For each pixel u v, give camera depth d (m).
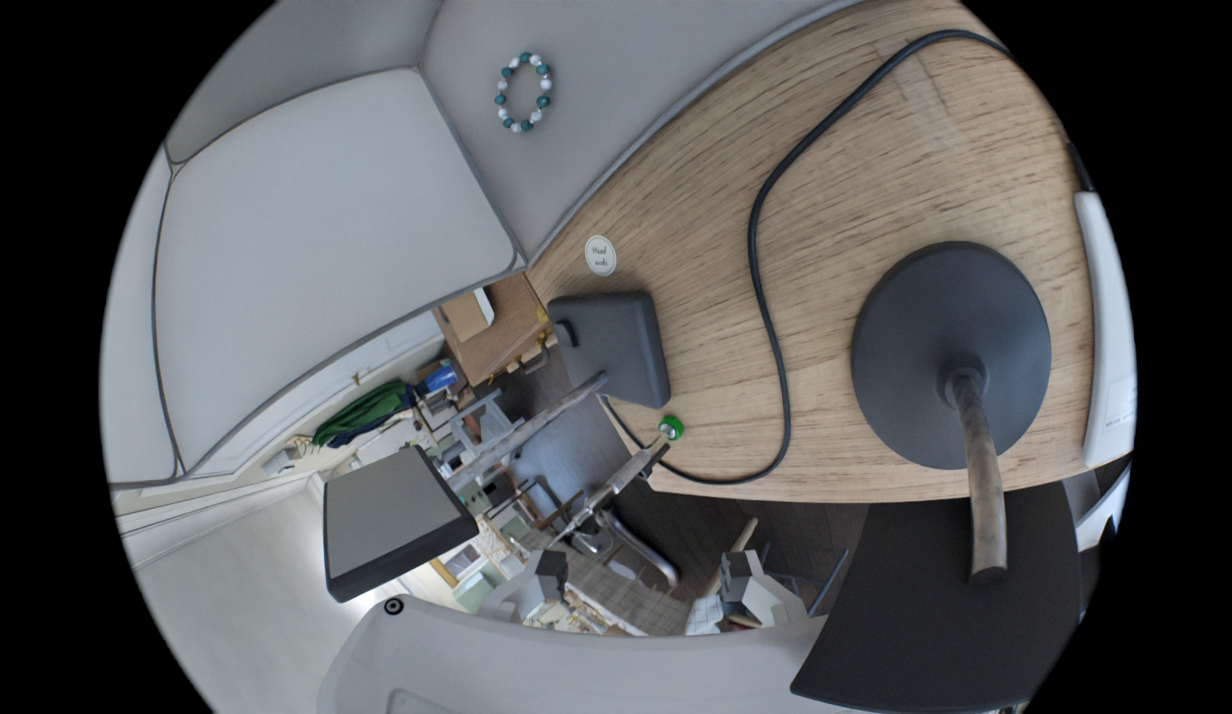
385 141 0.189
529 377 2.228
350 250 0.174
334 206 0.163
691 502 1.674
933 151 0.056
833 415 0.153
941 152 0.053
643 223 0.174
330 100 0.140
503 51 0.142
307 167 0.141
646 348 0.202
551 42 0.122
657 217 0.165
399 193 0.200
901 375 0.105
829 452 0.165
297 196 0.139
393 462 0.170
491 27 0.129
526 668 0.067
